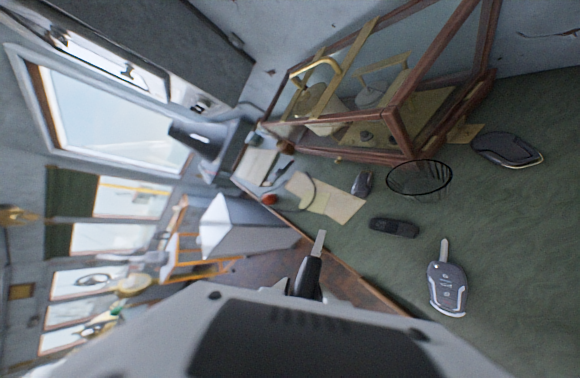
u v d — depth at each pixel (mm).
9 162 1290
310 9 231
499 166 209
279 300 73
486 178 214
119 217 1997
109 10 255
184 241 2127
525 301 170
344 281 1131
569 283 156
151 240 2466
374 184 321
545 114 193
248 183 755
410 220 262
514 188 195
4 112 1033
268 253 1833
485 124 228
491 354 177
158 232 2106
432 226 241
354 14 218
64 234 1825
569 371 146
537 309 164
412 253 249
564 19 157
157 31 290
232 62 369
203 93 382
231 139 923
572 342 148
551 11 155
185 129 919
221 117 1211
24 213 1480
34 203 1536
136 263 1560
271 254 1790
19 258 1809
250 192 684
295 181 503
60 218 1720
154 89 437
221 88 385
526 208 185
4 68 862
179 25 300
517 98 213
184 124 926
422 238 245
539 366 156
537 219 178
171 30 298
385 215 291
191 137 941
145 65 304
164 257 1684
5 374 2457
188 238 2153
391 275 261
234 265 2328
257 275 1872
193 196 2219
